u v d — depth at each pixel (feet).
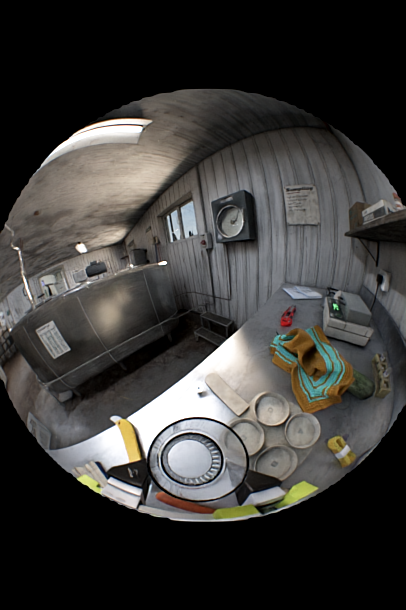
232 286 4.264
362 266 1.408
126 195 3.717
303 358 0.809
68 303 2.063
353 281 1.674
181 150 1.958
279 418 0.526
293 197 1.841
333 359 0.637
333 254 1.829
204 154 2.283
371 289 1.142
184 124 0.921
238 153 1.909
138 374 4.084
